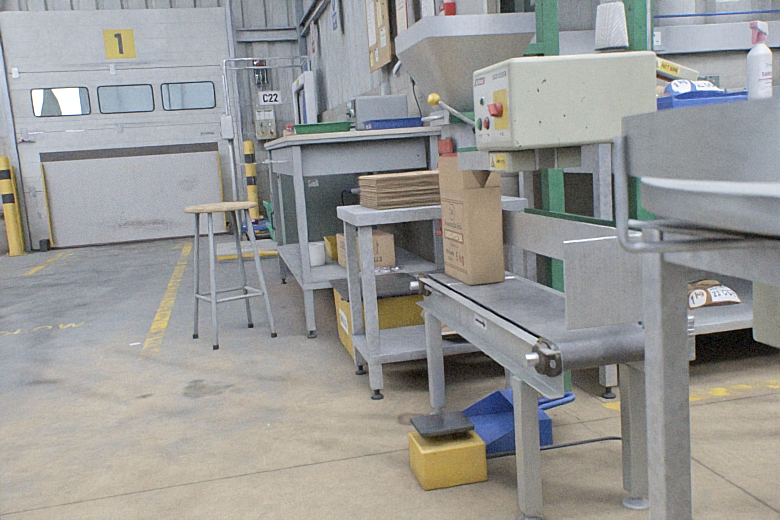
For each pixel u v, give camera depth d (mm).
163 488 1926
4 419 2567
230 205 3285
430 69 2053
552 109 1577
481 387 2533
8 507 1889
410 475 1895
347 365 2906
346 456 2041
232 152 6843
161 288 5032
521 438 1571
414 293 2890
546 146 1589
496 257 2104
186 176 8200
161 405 2588
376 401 2467
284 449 2120
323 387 2654
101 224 8074
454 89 2022
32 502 1906
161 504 1837
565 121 1587
